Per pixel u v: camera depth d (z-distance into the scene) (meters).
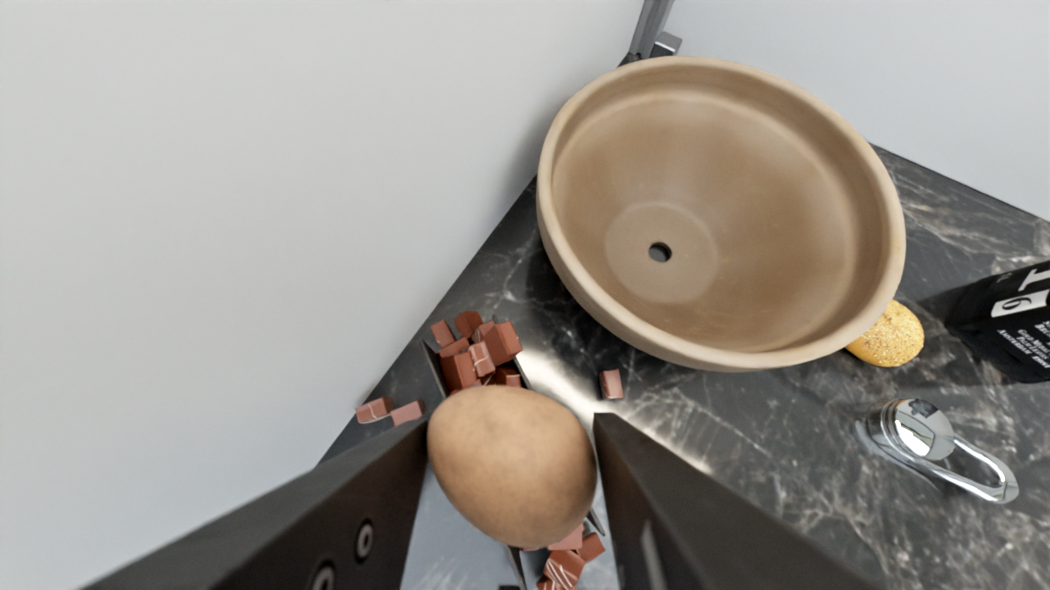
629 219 0.411
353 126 0.164
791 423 0.348
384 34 0.153
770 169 0.362
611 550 0.309
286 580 0.054
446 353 0.296
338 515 0.068
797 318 0.294
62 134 0.088
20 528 0.129
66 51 0.082
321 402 0.273
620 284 0.378
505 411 0.107
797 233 0.345
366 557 0.077
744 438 0.342
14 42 0.076
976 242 0.422
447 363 0.282
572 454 0.103
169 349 0.143
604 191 0.393
